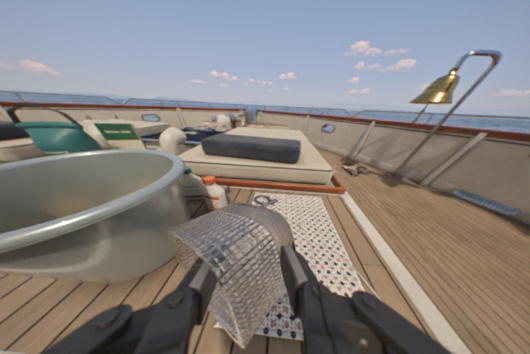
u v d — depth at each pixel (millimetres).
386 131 1943
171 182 202
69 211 278
